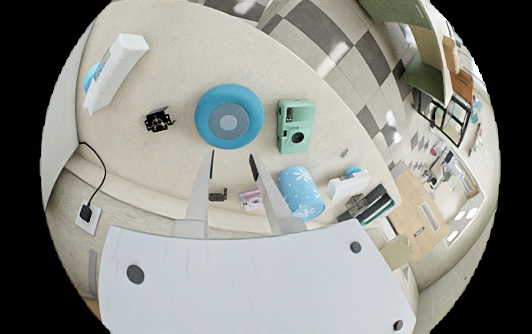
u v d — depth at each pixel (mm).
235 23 135
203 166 96
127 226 215
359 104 1250
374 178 545
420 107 1135
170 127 228
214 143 228
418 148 2246
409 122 1572
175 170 299
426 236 1283
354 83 1075
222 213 434
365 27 641
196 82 189
